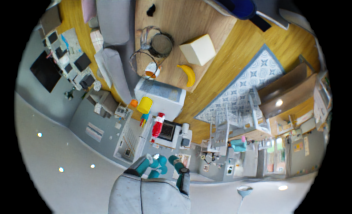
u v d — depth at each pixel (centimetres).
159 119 80.9
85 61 137.1
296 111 86.1
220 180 305.8
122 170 229.6
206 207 106.0
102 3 11.3
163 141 323.7
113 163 247.2
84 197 35.6
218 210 86.6
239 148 145.8
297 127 115.7
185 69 43.3
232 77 119.8
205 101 192.7
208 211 88.9
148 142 322.9
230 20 18.8
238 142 137.0
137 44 38.5
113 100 292.2
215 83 142.5
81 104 306.3
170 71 50.9
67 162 70.2
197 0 16.2
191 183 274.8
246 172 298.4
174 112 77.4
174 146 323.2
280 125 157.5
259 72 89.6
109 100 269.7
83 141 242.5
